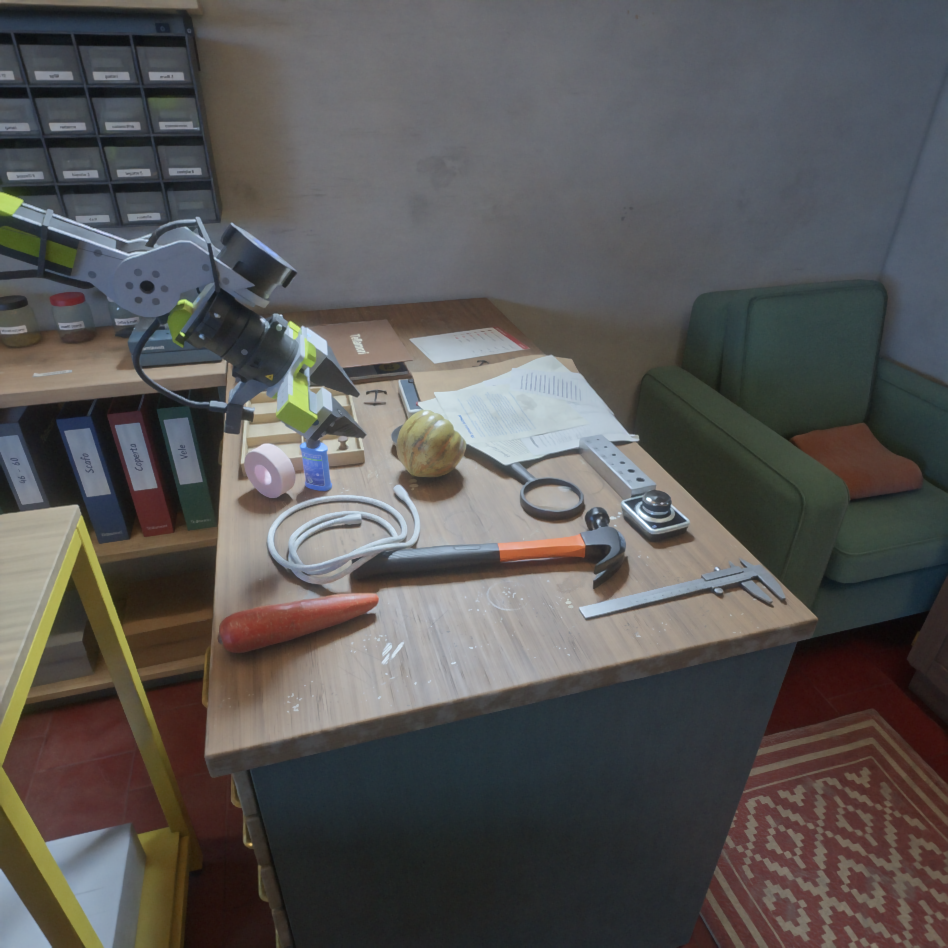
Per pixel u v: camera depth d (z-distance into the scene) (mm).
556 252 1681
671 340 1908
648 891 948
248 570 764
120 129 1183
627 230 1704
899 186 1862
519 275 1684
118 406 1391
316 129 1399
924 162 1821
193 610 1622
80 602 1642
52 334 1423
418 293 1635
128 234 1400
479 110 1467
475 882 804
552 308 1755
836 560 1479
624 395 1959
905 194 1881
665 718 740
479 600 725
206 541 1458
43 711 1586
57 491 1423
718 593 732
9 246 537
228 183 1404
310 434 666
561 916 912
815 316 1684
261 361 663
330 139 1415
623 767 767
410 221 1545
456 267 1629
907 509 1583
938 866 1289
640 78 1527
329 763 622
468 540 817
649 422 1874
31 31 1084
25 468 1317
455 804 711
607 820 817
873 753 1497
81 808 1380
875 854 1308
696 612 712
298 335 715
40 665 1536
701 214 1738
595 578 737
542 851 811
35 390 1183
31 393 1184
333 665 645
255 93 1338
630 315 1830
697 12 1491
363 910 766
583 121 1540
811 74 1633
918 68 1703
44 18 1194
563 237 1666
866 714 1587
